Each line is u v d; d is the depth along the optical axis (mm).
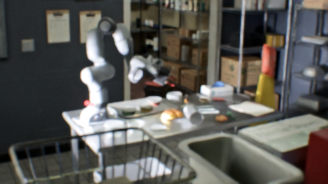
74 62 4303
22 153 4252
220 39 5068
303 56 4905
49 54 4155
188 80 6500
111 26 2663
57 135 4397
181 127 2795
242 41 4701
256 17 5341
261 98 3639
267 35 5054
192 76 6375
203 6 6116
